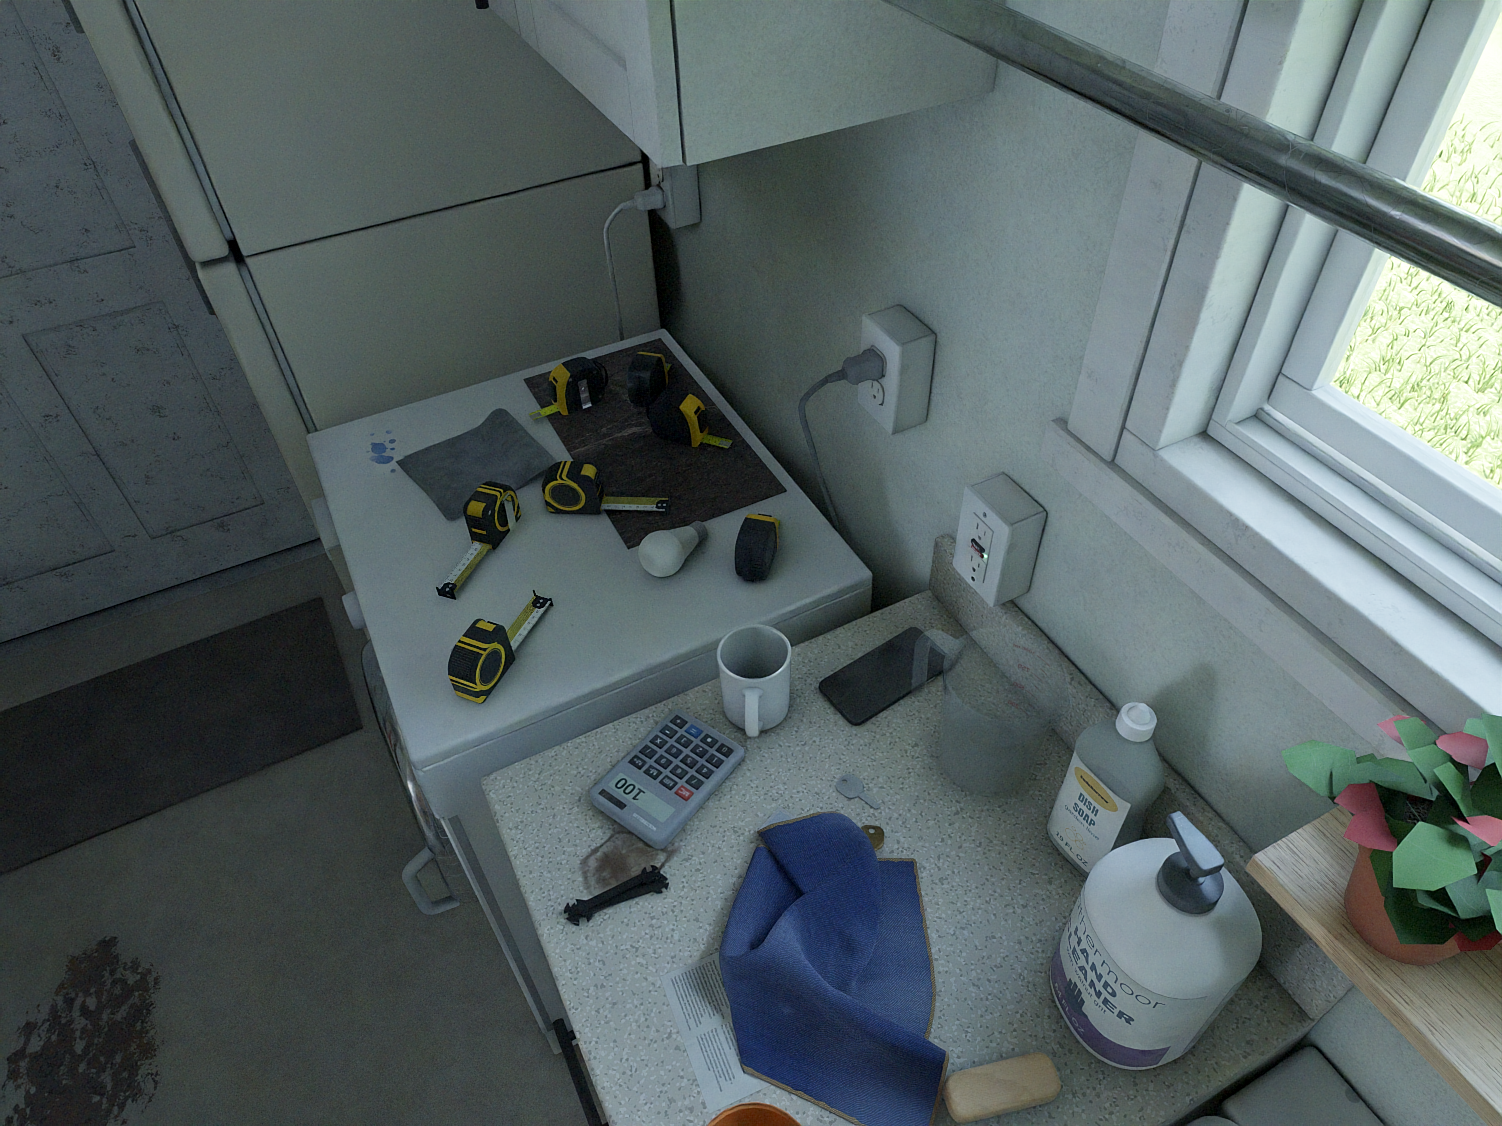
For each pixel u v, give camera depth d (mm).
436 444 1469
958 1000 908
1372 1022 848
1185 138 465
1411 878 566
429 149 1403
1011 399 1000
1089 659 1036
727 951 902
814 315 1329
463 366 1640
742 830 1034
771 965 876
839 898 946
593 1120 957
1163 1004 757
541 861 1016
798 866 980
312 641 2431
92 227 1988
